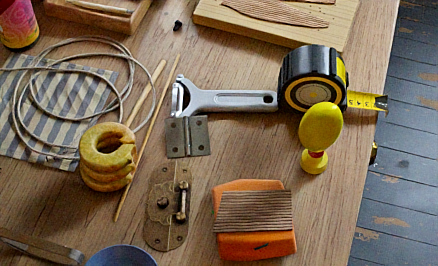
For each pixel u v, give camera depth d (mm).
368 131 762
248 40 850
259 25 840
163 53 837
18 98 792
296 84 727
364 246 1490
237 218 670
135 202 706
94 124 768
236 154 743
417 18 1941
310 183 720
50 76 813
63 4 887
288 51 838
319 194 712
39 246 640
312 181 722
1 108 782
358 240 1500
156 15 879
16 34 812
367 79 810
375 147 813
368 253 1480
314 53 725
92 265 648
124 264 658
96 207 702
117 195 711
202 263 663
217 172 729
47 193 712
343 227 687
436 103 1743
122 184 703
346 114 777
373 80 809
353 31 861
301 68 720
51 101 788
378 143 1664
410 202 1559
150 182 720
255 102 778
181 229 685
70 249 639
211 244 676
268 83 806
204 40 850
